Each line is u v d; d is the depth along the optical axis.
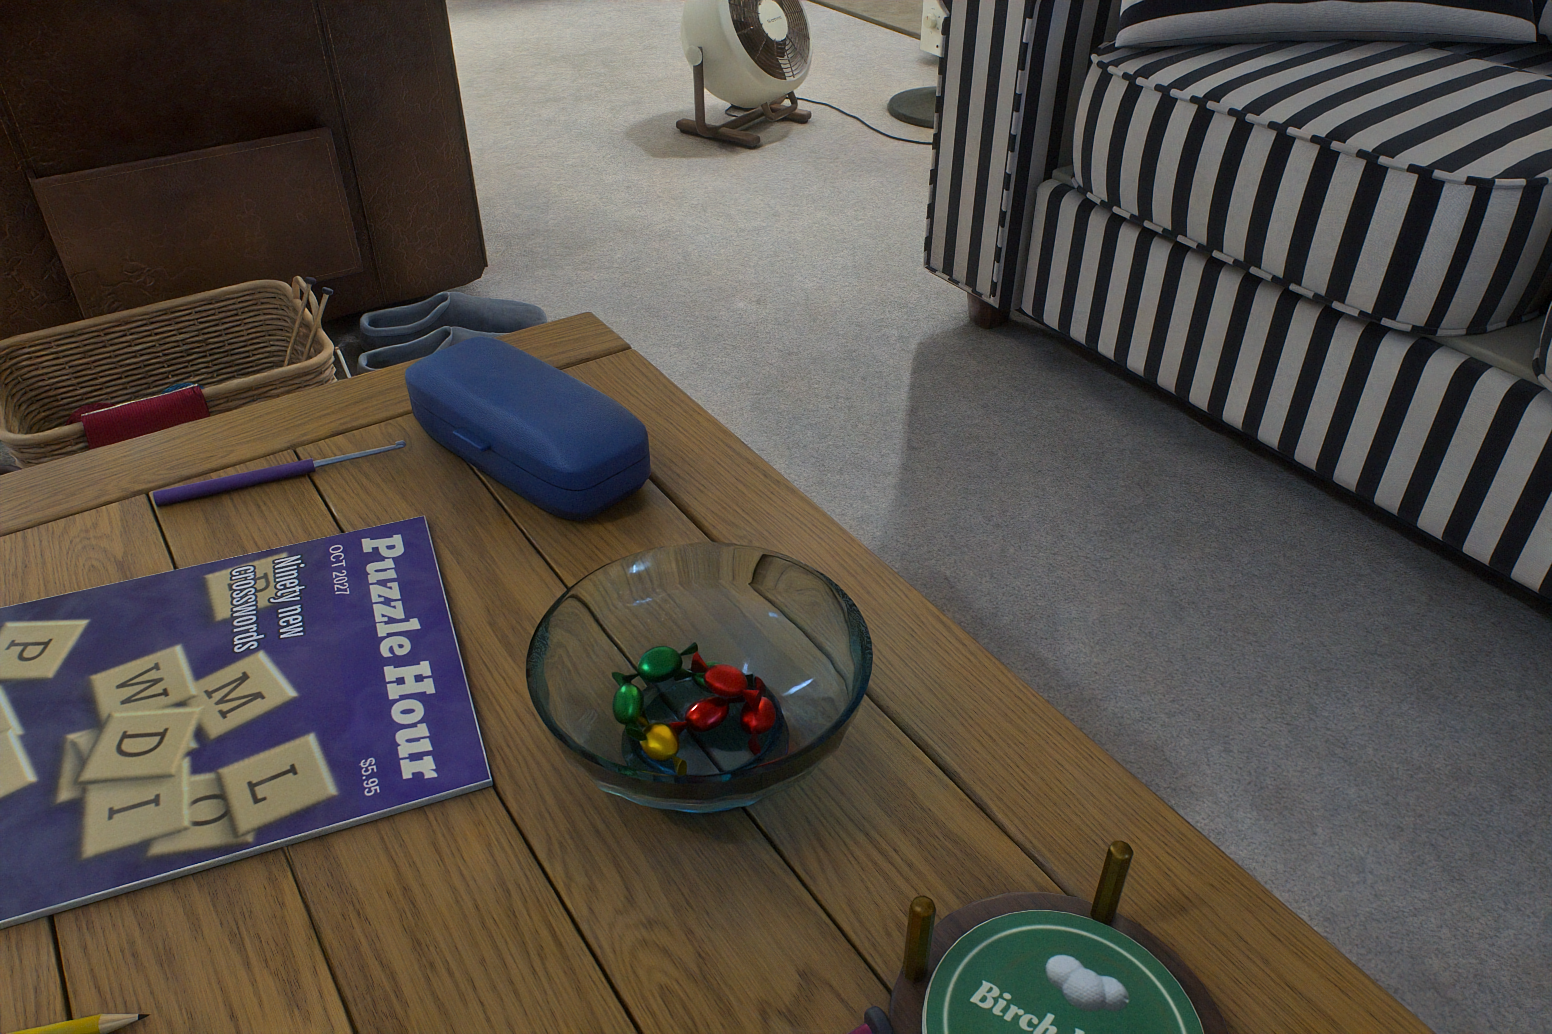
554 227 2.094
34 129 1.395
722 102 2.684
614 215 2.140
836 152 2.415
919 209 2.167
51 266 1.481
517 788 0.495
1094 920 0.427
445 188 1.723
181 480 0.680
